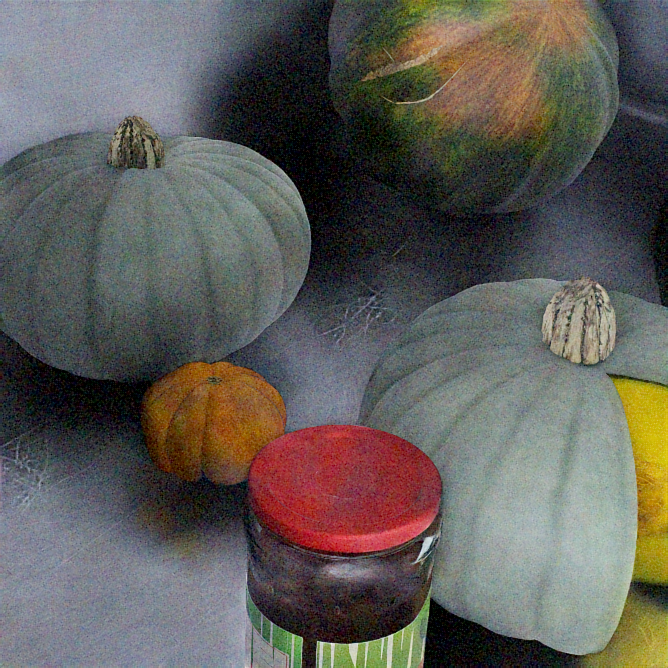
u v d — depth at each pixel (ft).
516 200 3.173
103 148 2.525
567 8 3.059
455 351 1.864
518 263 3.087
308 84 3.432
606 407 1.719
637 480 1.891
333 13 3.194
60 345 2.298
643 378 1.798
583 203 3.472
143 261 2.241
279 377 2.528
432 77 2.924
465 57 2.911
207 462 2.073
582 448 1.669
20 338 2.356
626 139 3.774
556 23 3.010
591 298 1.827
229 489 2.172
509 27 2.936
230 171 2.464
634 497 1.649
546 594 1.674
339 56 3.087
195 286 2.280
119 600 1.899
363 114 3.069
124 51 2.994
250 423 2.084
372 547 1.336
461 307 1.989
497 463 1.669
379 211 3.346
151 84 3.084
